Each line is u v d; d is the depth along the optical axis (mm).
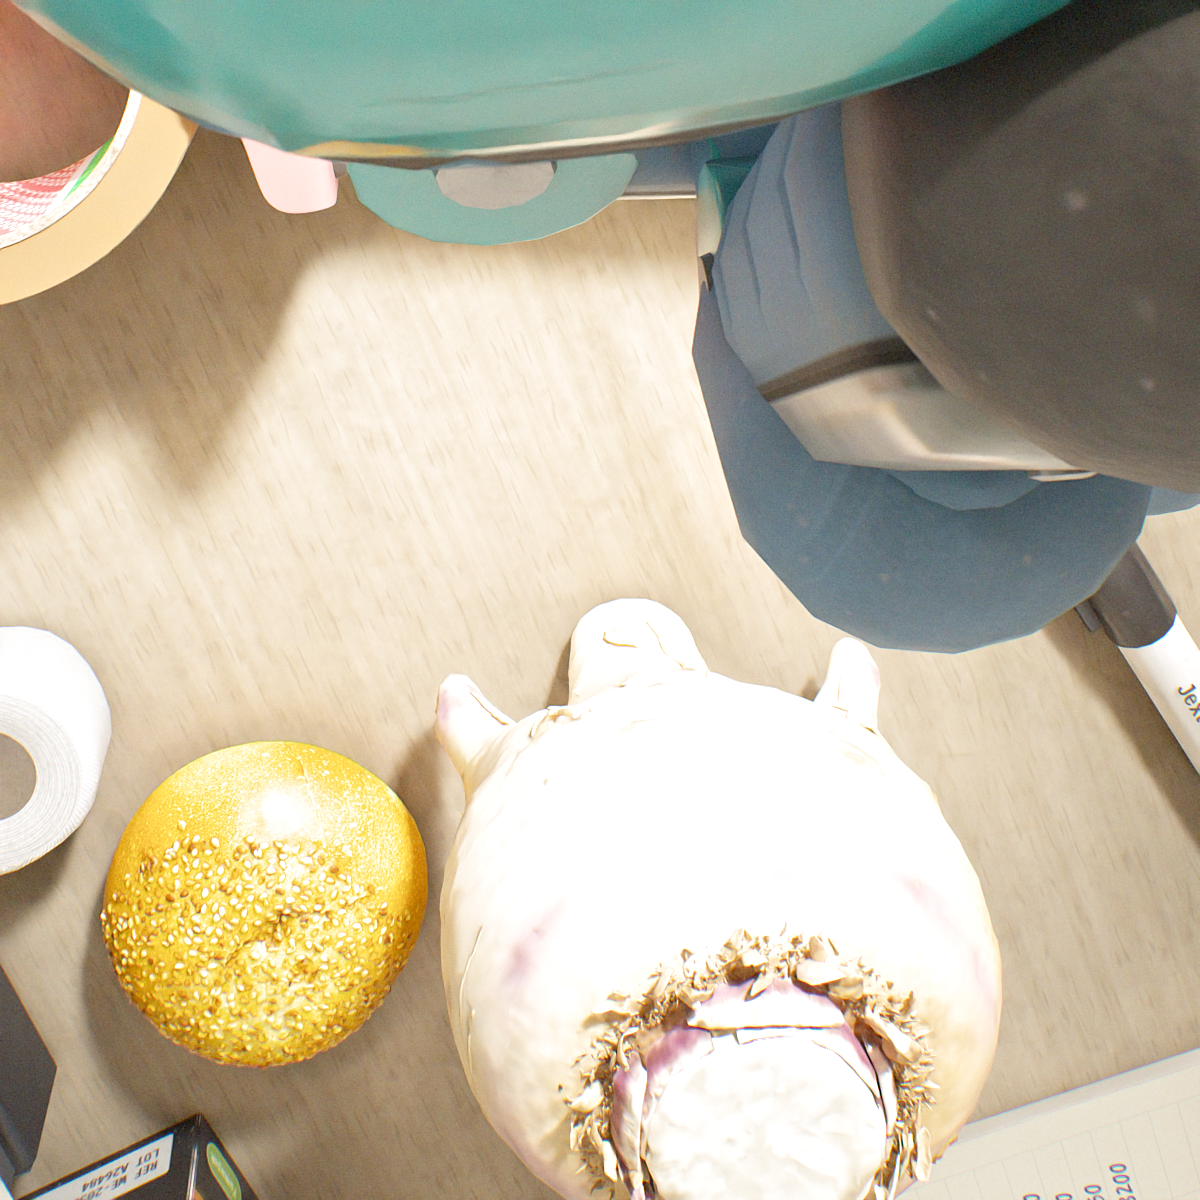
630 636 384
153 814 393
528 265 388
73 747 380
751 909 269
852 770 290
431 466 398
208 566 400
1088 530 67
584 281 389
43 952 421
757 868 272
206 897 382
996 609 68
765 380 67
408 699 411
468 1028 285
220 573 401
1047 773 427
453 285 388
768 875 271
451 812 419
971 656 418
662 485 402
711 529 406
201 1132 429
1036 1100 450
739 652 414
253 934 382
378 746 414
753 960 261
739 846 274
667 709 308
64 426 390
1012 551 66
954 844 296
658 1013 267
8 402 388
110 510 395
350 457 396
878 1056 268
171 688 407
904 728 421
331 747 413
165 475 394
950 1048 275
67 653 395
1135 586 398
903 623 69
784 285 55
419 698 411
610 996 269
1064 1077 448
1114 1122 446
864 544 67
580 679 378
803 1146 265
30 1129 401
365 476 397
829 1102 263
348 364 390
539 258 387
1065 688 421
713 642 413
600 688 353
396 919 394
